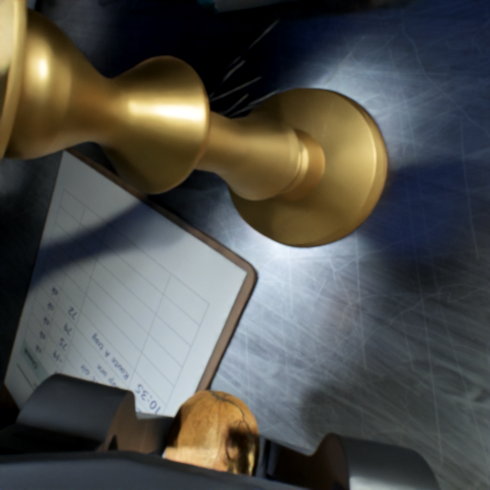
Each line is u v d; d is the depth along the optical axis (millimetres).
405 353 154
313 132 162
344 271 170
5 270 383
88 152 294
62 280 307
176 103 78
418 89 152
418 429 151
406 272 154
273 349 192
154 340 240
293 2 186
